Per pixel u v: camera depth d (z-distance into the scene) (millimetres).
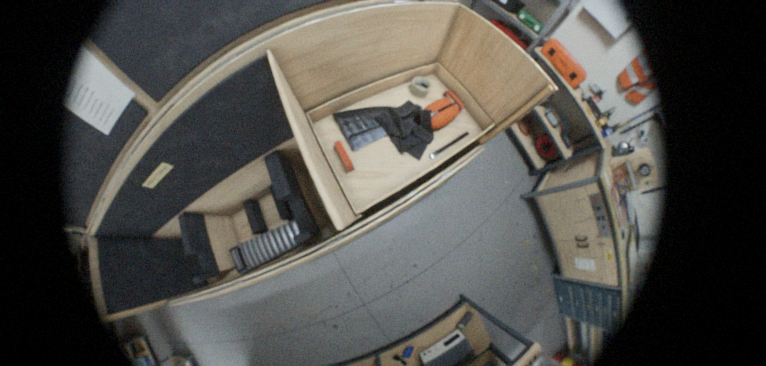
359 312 963
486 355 613
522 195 1177
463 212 1189
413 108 639
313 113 610
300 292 1011
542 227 1079
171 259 601
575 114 739
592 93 501
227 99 348
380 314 954
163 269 497
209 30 204
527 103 378
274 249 818
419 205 1221
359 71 557
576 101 552
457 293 975
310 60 416
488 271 1011
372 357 719
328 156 583
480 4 1044
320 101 599
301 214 714
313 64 434
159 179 344
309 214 722
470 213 1184
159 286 401
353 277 1058
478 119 642
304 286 1029
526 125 1271
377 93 705
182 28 157
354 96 647
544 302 786
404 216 1198
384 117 639
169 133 279
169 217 527
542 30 538
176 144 322
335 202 234
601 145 439
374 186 581
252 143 562
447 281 1017
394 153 619
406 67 655
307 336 876
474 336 710
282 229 860
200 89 276
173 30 144
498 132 575
